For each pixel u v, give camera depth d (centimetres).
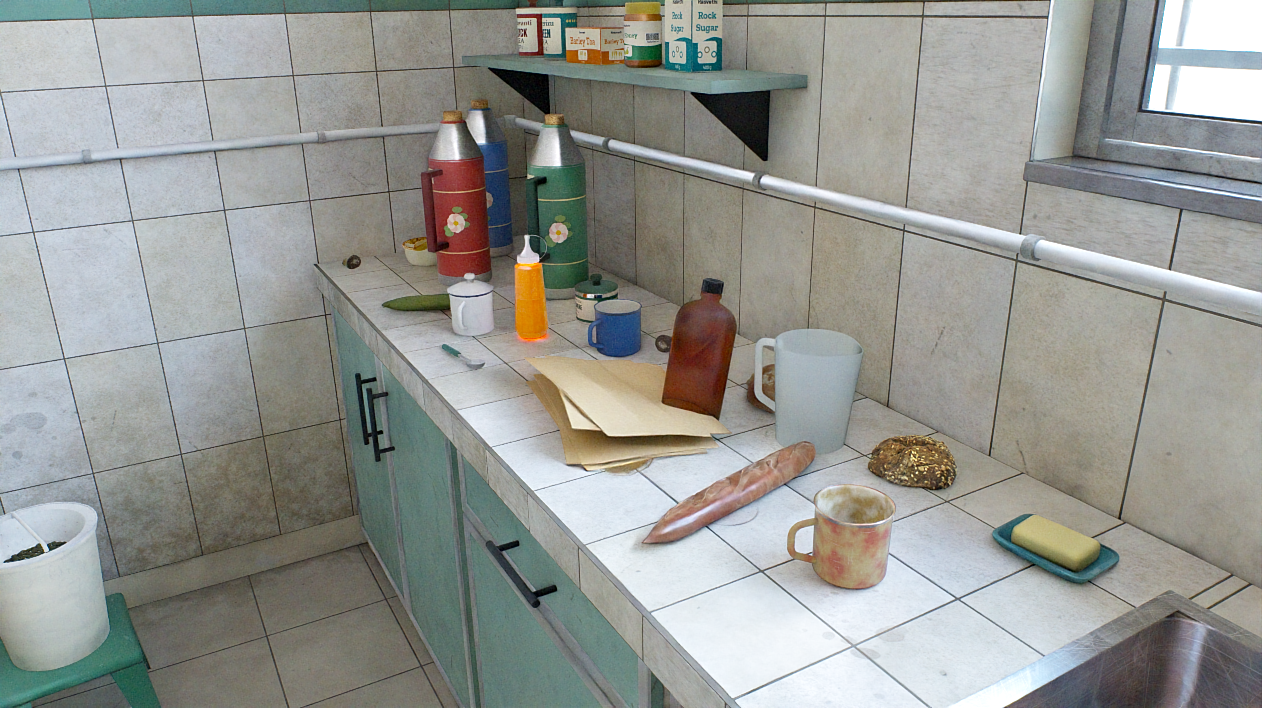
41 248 199.2
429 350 169.7
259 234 221.4
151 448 223.8
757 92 153.3
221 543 240.0
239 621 228.2
